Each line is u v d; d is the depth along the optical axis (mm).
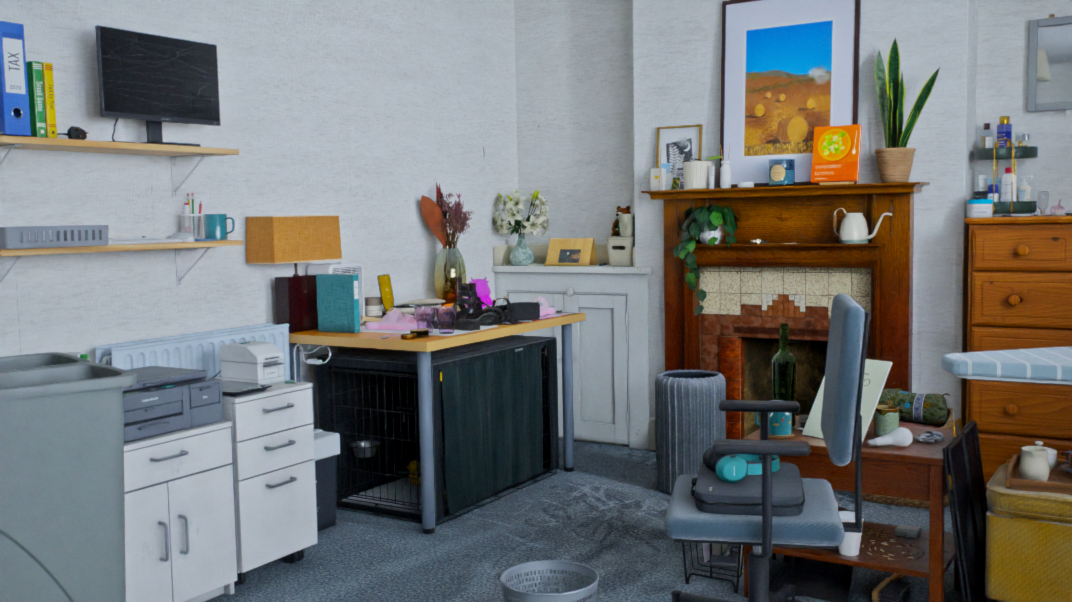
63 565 2127
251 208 4178
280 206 4311
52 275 3456
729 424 5014
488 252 5613
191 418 3200
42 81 3220
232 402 3309
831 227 4691
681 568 3504
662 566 3527
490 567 3550
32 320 3401
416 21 5037
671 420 4378
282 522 3492
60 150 3437
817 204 4716
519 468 4500
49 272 3447
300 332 4226
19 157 3349
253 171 4182
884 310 4536
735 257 4842
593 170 5584
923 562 3027
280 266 4320
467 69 5403
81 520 2145
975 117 4564
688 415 4342
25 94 3056
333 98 4562
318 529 3986
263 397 3420
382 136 4846
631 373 5274
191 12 3905
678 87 5035
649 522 4027
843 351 2530
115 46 3455
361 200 4734
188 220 3843
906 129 4382
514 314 4545
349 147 4657
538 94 5725
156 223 3796
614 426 5351
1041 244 4064
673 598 3027
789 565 3407
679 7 5000
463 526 4022
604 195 5561
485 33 5533
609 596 3261
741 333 4957
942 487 2900
